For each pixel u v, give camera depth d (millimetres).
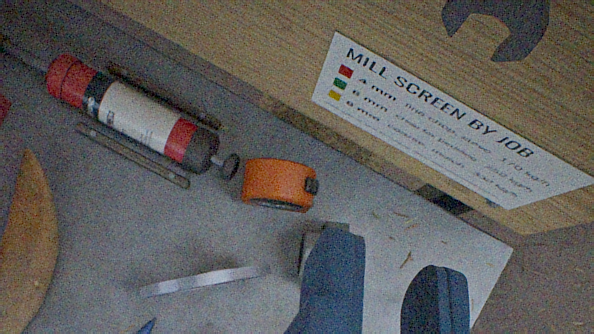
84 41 638
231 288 663
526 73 349
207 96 648
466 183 563
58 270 652
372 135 571
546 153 427
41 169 618
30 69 637
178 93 646
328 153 658
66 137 643
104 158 647
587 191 455
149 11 554
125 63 641
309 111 595
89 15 636
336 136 1414
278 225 661
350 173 661
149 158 649
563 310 1565
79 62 607
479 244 673
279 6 420
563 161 426
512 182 507
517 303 1558
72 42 637
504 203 563
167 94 634
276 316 667
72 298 655
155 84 644
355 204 663
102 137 634
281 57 503
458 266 674
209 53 580
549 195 494
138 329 661
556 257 1554
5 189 644
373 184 663
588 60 310
